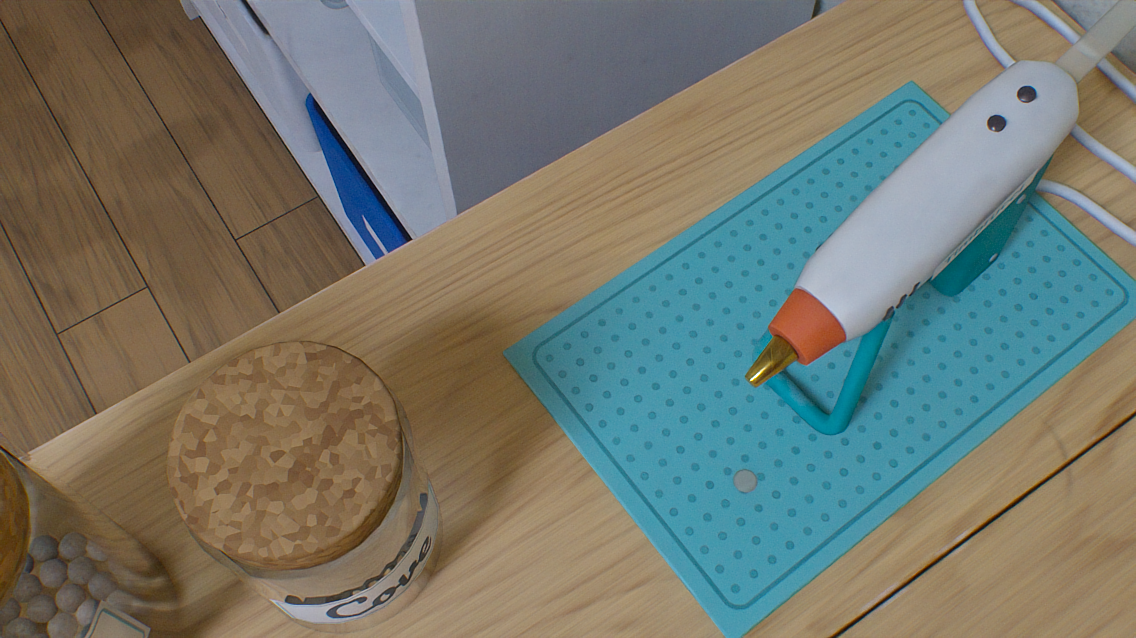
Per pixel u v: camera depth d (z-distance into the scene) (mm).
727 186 491
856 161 493
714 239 475
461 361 452
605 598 408
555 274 471
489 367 451
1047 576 411
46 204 1396
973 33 531
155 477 430
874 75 519
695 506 421
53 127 1451
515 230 481
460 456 433
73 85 1482
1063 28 526
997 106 357
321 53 939
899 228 350
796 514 419
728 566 410
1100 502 424
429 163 887
